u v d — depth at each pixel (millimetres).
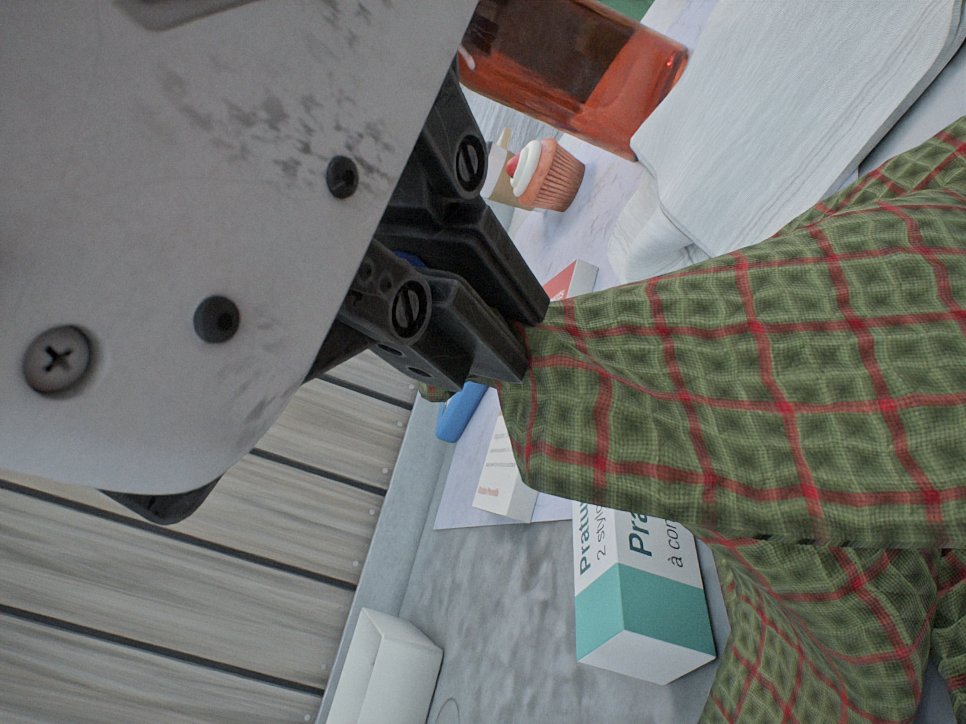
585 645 232
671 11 542
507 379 134
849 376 124
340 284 62
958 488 107
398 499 800
